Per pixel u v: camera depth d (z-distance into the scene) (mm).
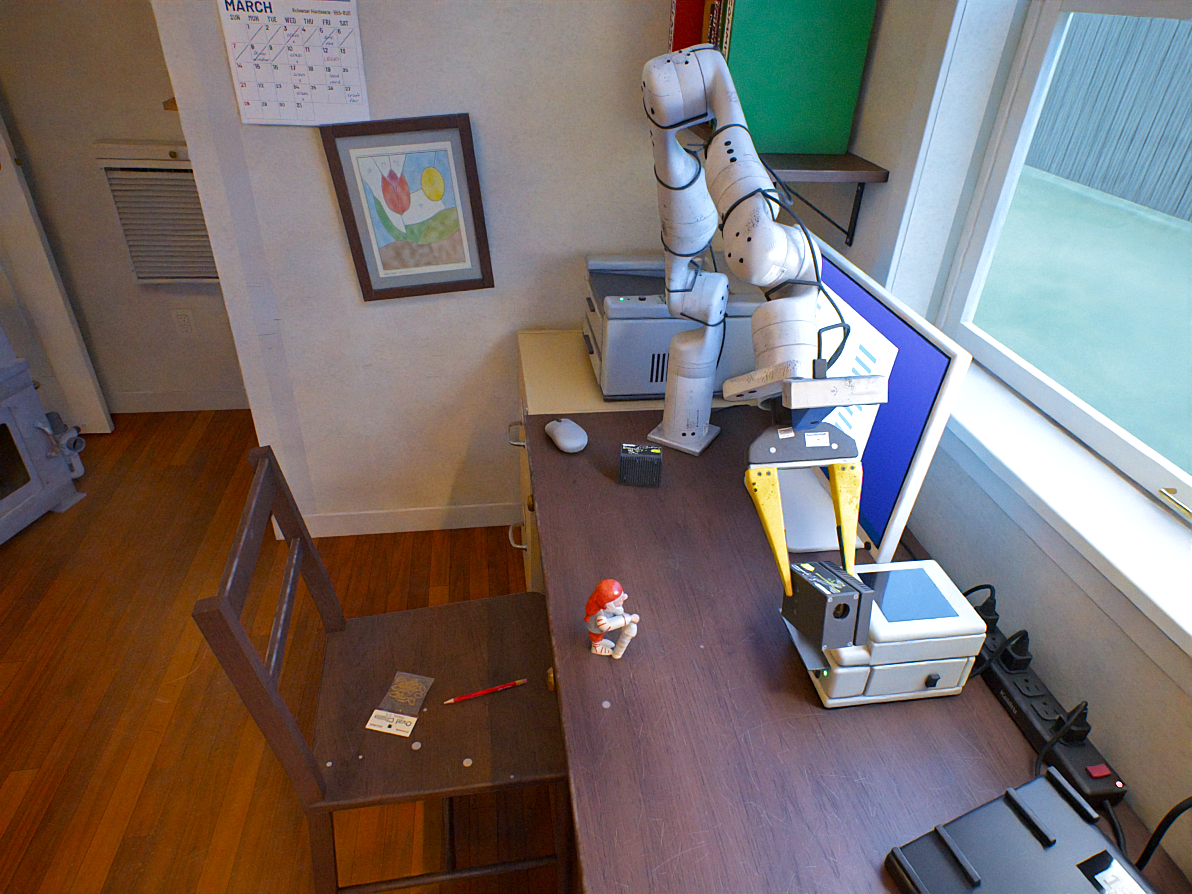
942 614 938
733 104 932
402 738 1235
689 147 1925
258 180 1803
